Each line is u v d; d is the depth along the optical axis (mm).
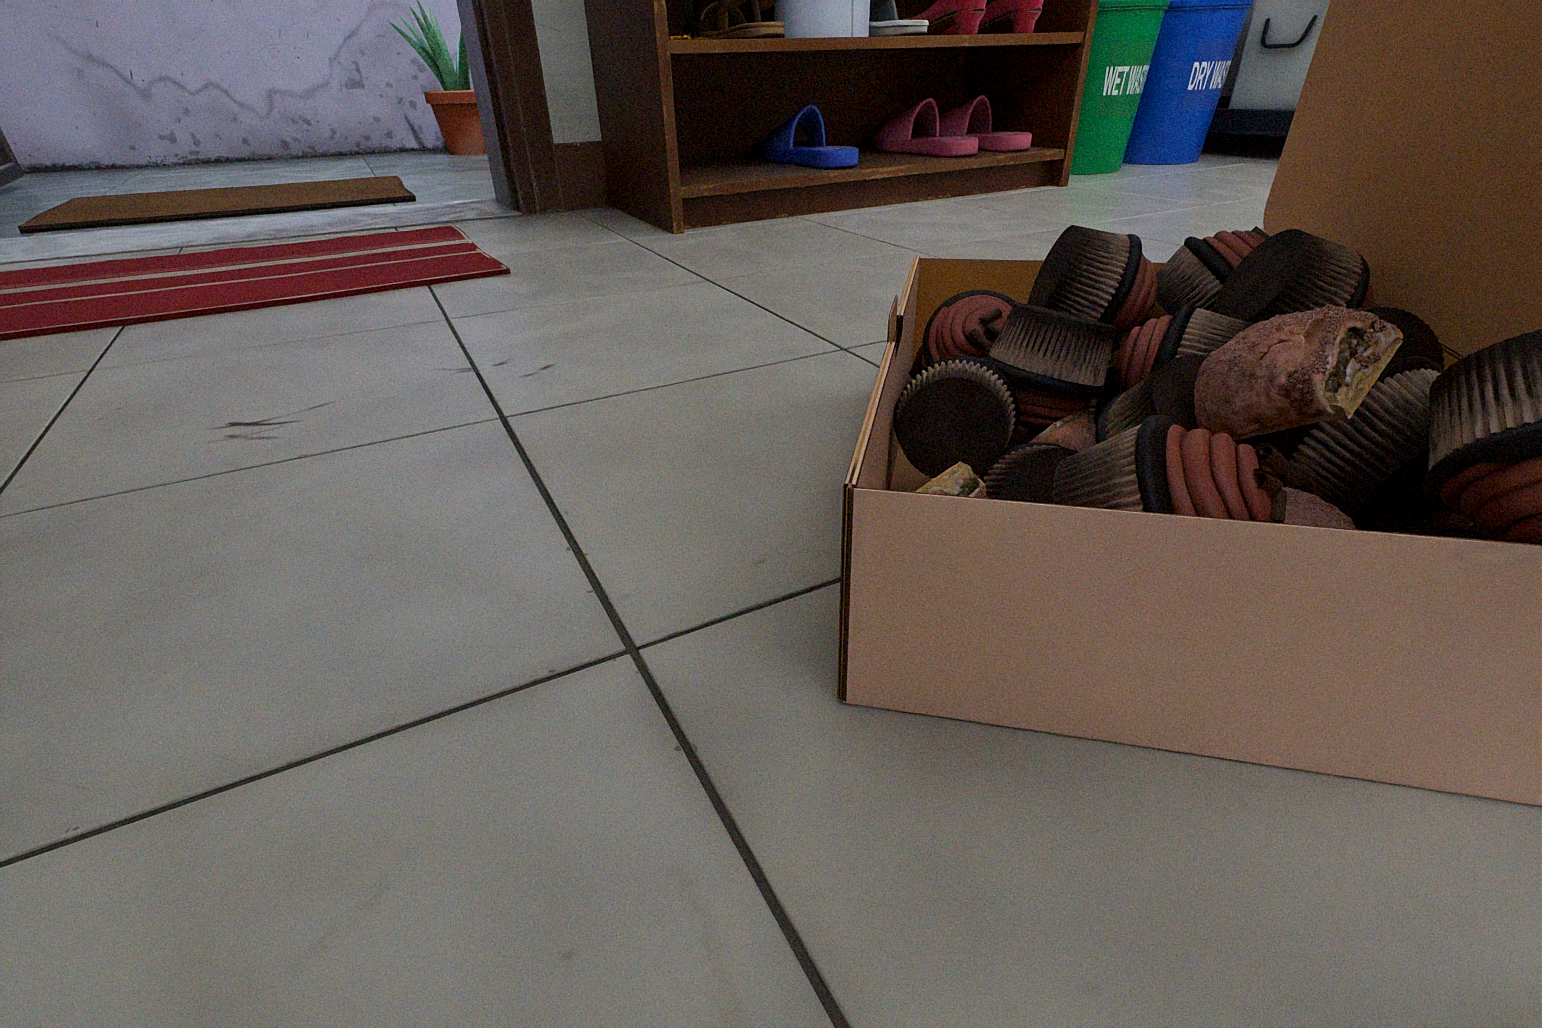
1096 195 1372
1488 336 321
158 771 283
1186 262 442
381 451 518
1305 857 241
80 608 372
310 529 431
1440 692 241
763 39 1102
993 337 433
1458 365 236
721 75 1394
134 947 226
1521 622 224
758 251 1043
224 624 358
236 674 328
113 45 2099
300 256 1055
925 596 266
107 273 987
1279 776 268
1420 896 229
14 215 1474
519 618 356
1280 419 276
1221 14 1542
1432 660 236
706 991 210
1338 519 277
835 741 286
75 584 390
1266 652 247
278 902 237
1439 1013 202
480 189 1667
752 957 218
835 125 1537
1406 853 241
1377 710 249
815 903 231
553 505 450
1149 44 1495
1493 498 224
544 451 511
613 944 222
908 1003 206
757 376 624
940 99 1618
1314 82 503
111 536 430
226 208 1422
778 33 1131
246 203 1476
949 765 275
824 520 424
